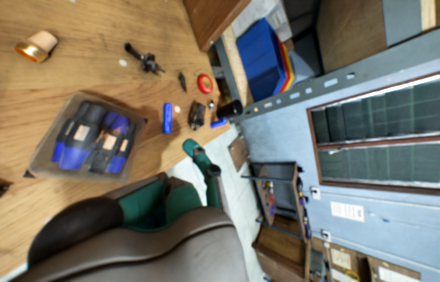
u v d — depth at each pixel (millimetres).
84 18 173
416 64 160
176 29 315
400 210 1000
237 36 417
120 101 198
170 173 997
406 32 159
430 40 146
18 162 115
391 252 1139
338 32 475
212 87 372
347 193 1252
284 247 1562
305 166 1476
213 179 126
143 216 59
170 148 258
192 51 351
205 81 372
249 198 1893
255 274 1715
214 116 385
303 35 1047
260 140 1802
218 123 336
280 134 1563
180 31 326
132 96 214
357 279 1449
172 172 1012
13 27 123
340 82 224
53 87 142
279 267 1437
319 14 725
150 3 265
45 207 124
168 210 64
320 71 1054
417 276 1041
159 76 236
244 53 407
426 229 922
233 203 1570
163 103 260
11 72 119
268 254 1529
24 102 123
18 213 111
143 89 231
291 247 1527
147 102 234
